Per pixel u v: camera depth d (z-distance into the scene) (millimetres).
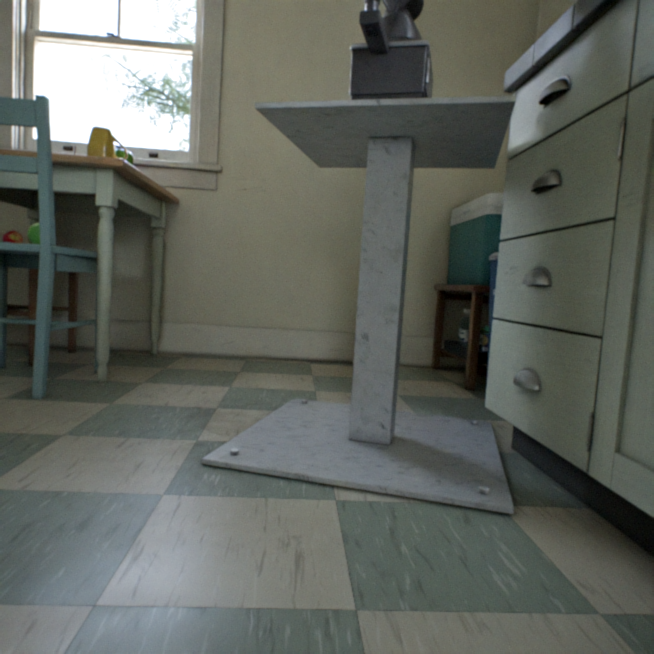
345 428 1314
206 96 2378
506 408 1137
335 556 716
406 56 1078
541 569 717
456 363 2574
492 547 771
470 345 2000
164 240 2442
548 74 1029
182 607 586
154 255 2328
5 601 577
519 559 741
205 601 599
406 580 668
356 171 2475
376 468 1038
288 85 2418
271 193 2456
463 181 2514
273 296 2500
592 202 849
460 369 2539
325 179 2468
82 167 1669
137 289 2454
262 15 2383
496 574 697
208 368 2127
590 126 867
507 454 1227
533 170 1071
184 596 606
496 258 1823
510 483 1038
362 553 729
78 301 2440
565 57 965
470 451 1188
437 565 710
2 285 1828
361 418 1207
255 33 2388
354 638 552
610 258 794
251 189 2448
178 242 2447
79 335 2436
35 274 1909
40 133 1412
